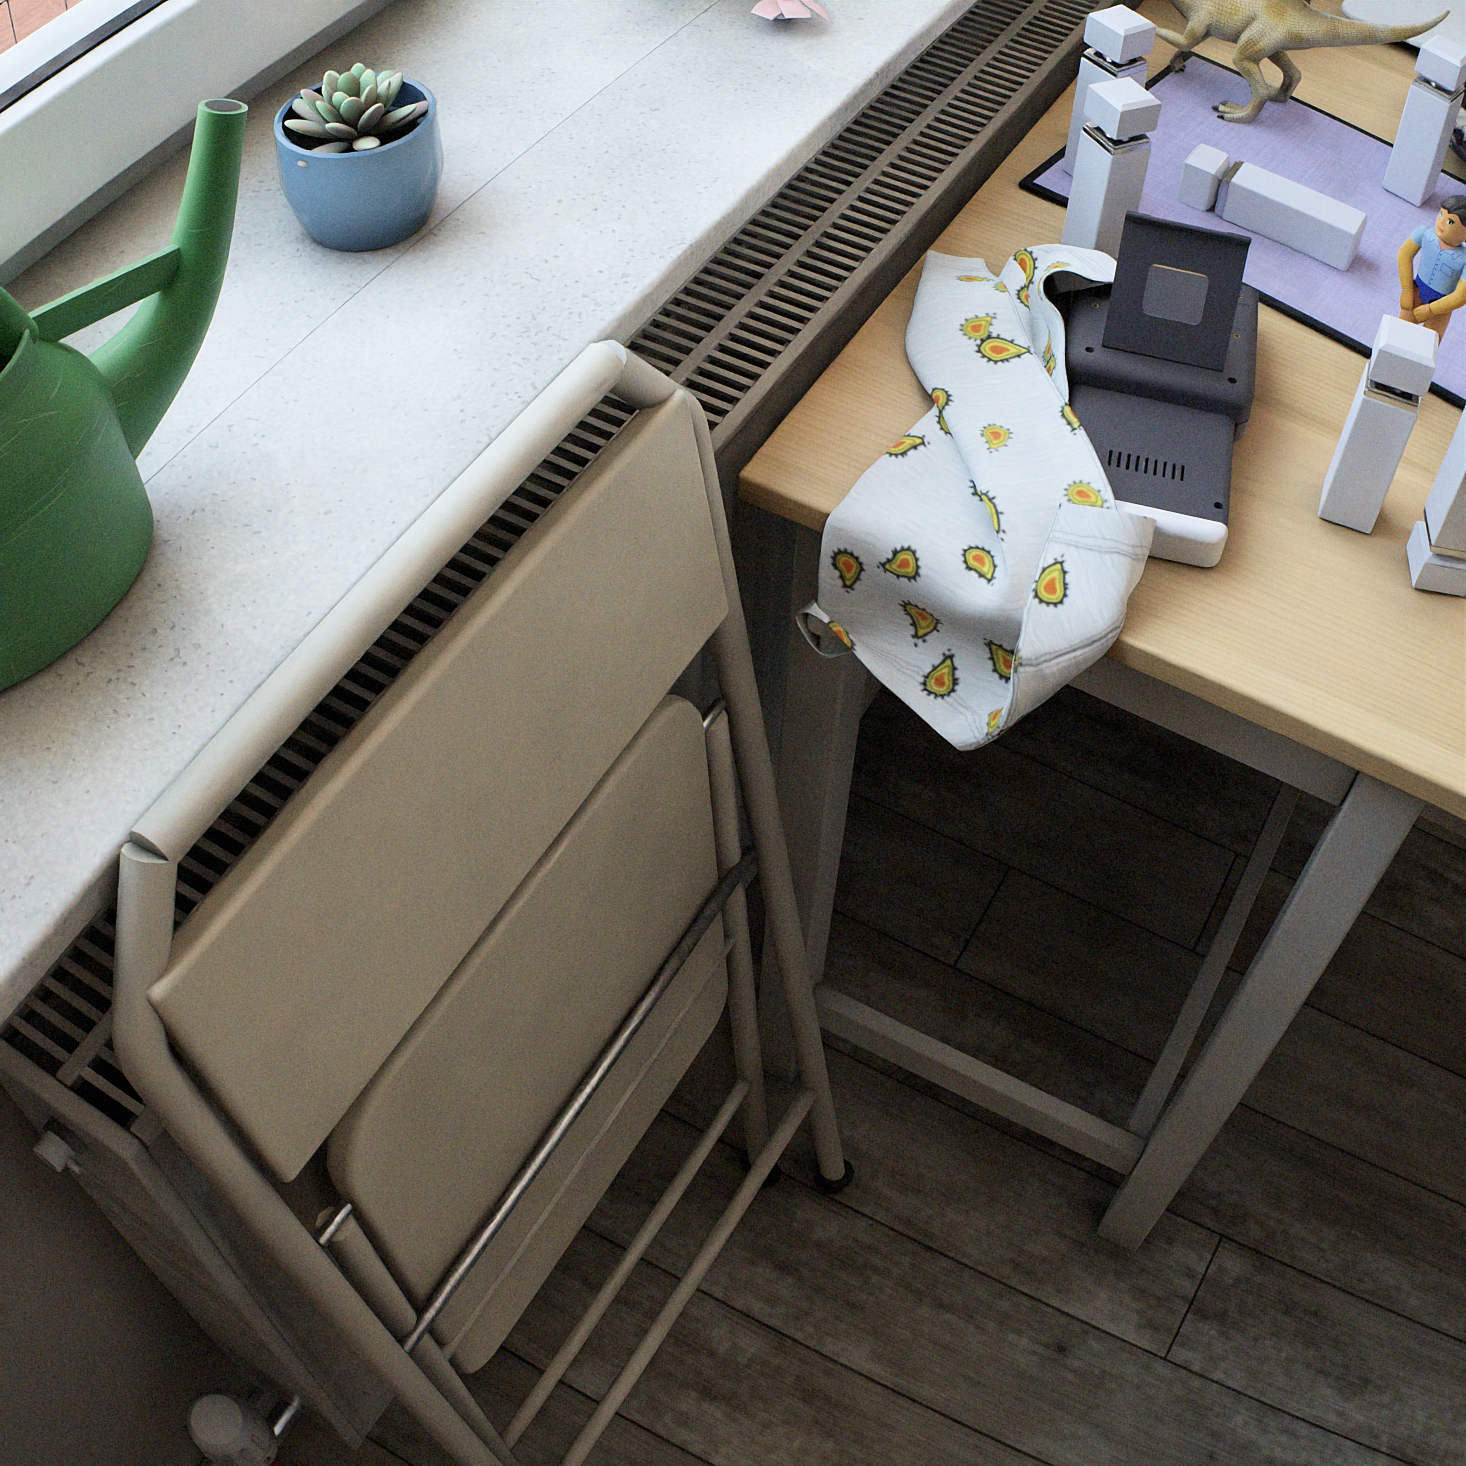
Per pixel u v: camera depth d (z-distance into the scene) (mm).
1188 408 904
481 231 816
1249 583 857
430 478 706
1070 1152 1440
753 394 966
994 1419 1287
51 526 599
